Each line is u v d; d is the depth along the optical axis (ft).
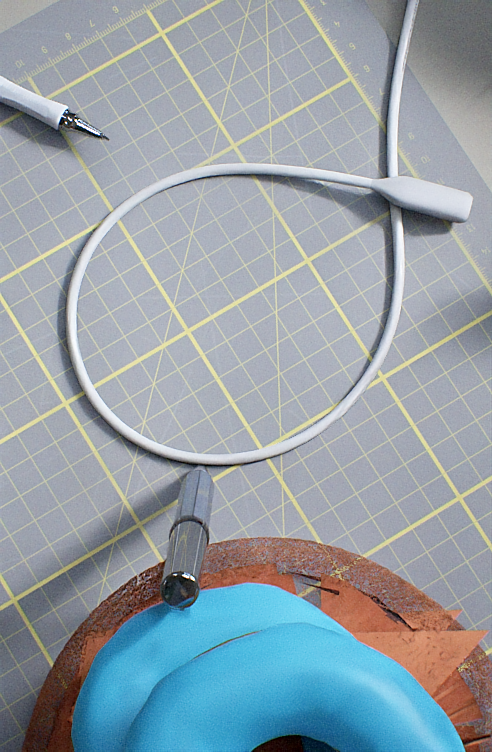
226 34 2.497
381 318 2.431
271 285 2.436
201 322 2.424
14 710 2.327
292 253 2.444
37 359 2.409
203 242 2.444
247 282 2.436
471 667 2.352
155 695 1.877
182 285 2.432
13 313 2.420
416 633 2.108
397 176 2.428
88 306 2.424
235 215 2.452
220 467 2.390
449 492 2.392
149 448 2.380
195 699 1.858
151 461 2.389
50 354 2.411
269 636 1.883
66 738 2.165
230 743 1.862
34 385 2.403
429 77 2.506
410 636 2.109
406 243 2.451
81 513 2.374
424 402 2.412
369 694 1.860
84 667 2.092
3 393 2.400
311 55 2.495
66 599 2.354
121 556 2.365
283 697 1.861
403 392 2.414
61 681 2.335
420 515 2.385
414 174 2.469
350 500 2.386
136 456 2.389
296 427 2.402
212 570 2.209
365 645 1.897
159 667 1.990
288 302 2.432
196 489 2.230
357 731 1.861
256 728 1.866
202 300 2.429
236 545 2.372
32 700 2.330
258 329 2.424
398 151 2.474
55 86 2.478
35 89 2.476
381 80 2.491
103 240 2.441
